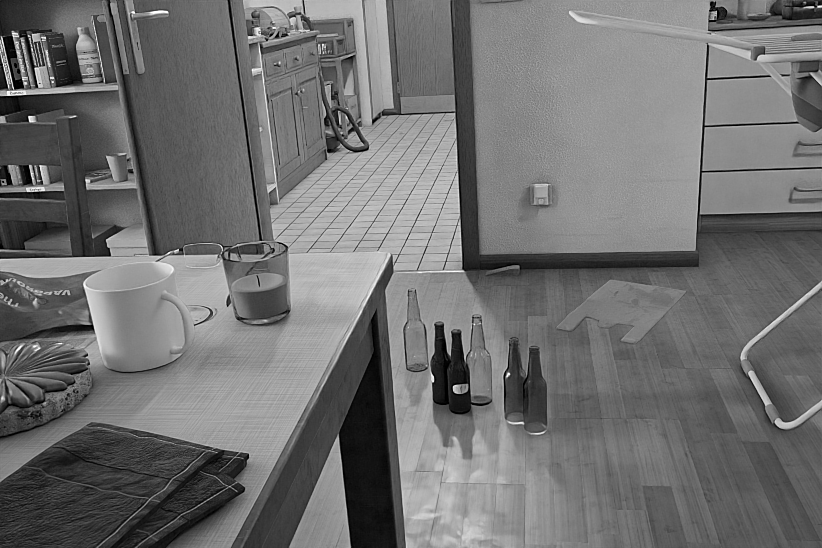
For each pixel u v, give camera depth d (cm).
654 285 293.0
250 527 53.5
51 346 77.2
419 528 169.7
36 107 324.0
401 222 395.2
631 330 256.6
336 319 86.6
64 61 299.4
